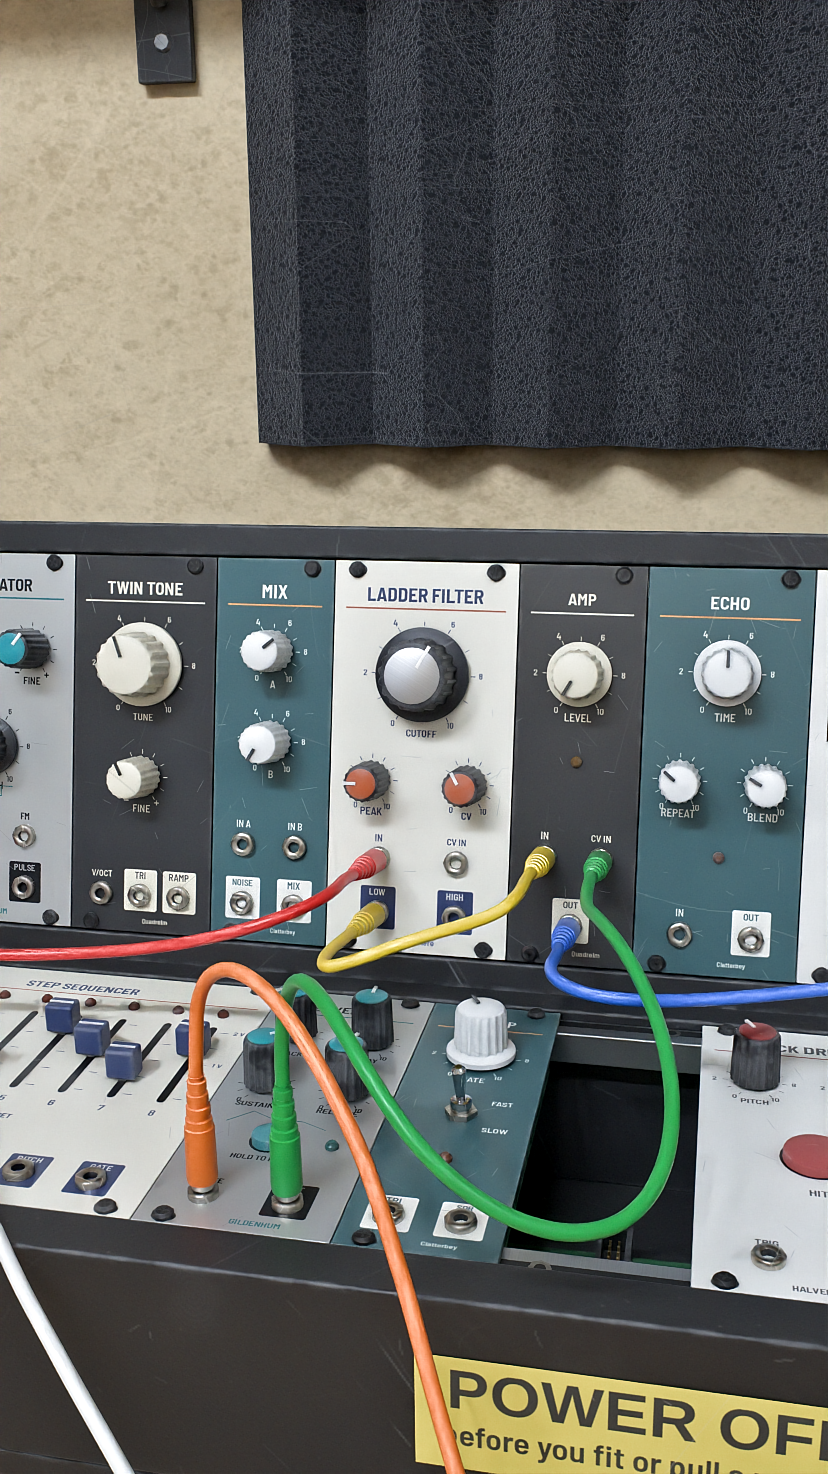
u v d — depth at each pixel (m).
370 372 0.600
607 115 0.551
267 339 0.601
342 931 0.478
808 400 0.552
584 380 0.575
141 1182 0.366
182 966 0.488
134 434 0.640
